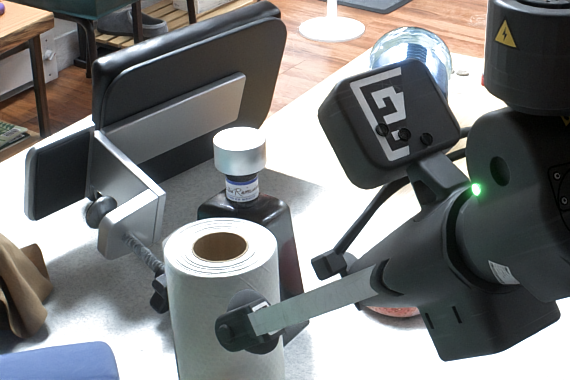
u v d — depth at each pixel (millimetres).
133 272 891
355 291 469
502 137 387
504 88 373
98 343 745
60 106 2861
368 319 860
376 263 459
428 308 454
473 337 433
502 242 394
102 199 855
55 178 872
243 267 670
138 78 914
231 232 708
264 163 759
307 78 3161
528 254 387
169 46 950
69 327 808
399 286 445
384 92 458
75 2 2390
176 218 981
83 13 2395
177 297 672
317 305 487
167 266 671
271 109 2941
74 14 2405
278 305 511
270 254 687
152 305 819
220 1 3426
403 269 440
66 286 860
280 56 1096
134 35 2986
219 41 988
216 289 659
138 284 875
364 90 453
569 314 887
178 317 681
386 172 444
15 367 702
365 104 450
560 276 387
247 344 557
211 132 1067
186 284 660
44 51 2919
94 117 917
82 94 2946
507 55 367
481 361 820
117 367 770
